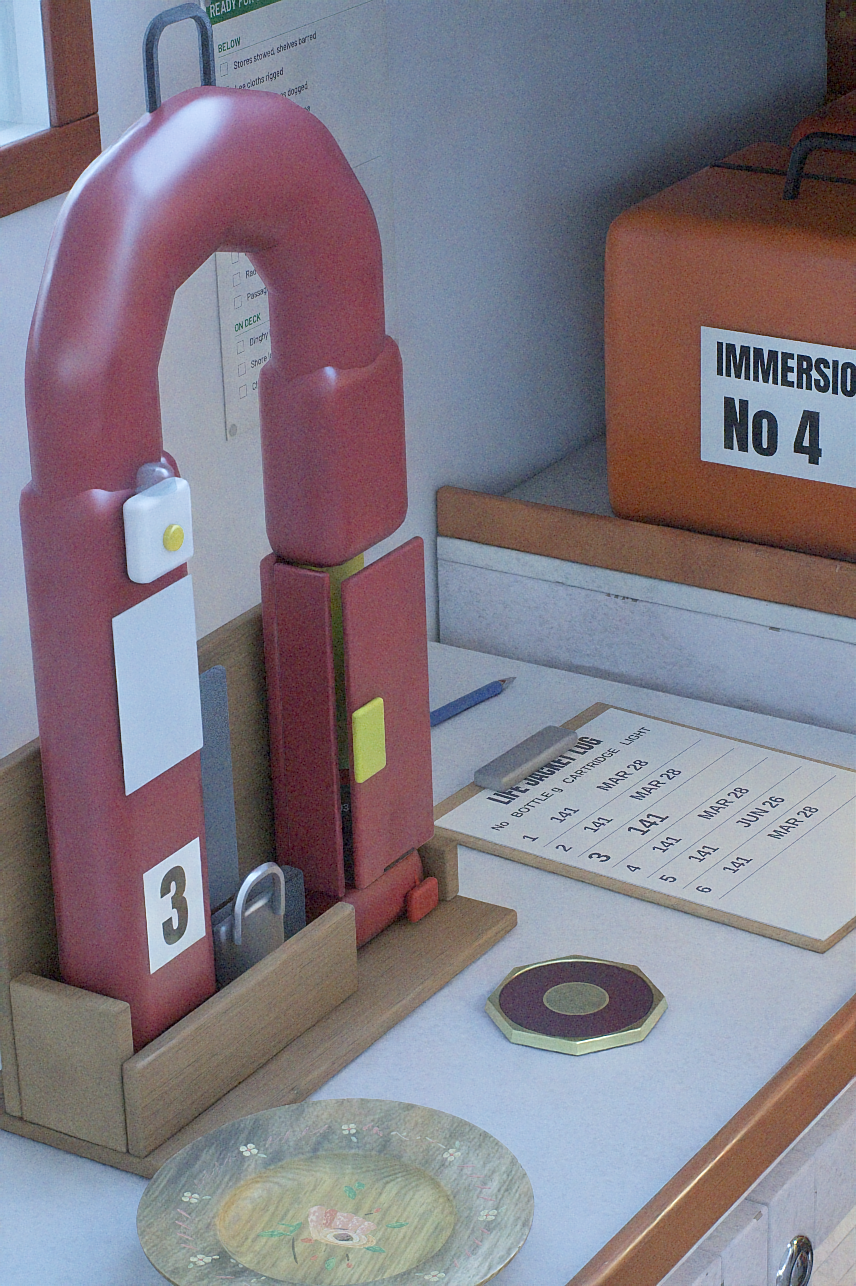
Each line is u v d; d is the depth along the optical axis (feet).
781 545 7.753
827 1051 5.998
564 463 8.376
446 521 7.913
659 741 7.324
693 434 7.724
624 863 6.793
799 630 7.483
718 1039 6.171
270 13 6.962
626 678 7.794
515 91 7.896
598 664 7.823
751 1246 5.886
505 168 7.925
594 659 7.824
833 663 7.466
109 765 5.586
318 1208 5.594
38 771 5.753
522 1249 5.559
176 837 5.769
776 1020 6.228
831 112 8.399
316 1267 5.434
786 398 7.527
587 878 6.751
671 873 6.745
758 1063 6.087
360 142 7.351
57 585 5.473
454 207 7.758
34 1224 5.677
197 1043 5.844
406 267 7.627
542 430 8.326
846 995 6.305
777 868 6.750
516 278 8.070
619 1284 5.412
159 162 5.447
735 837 6.884
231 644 6.195
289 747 6.271
